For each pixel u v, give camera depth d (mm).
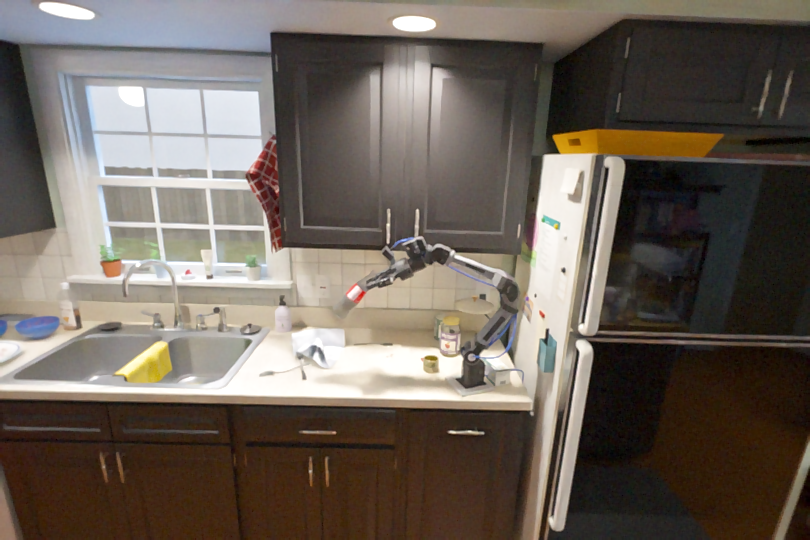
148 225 1967
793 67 1203
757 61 1197
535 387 1587
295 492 1592
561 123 1635
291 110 1479
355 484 1583
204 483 1576
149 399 1453
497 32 1351
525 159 1533
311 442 1538
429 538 1660
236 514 1616
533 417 1601
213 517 1623
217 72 1730
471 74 1456
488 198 1574
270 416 1494
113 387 1470
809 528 1736
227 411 1493
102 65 1717
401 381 1570
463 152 1526
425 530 1653
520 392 1522
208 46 1650
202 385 1495
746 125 1265
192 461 1554
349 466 1564
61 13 1288
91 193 1918
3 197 1655
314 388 1504
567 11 1144
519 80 1457
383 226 1599
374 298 2022
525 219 1776
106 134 1885
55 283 1988
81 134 1869
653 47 1185
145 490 1588
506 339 2092
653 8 1140
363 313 2025
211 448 1530
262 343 1847
